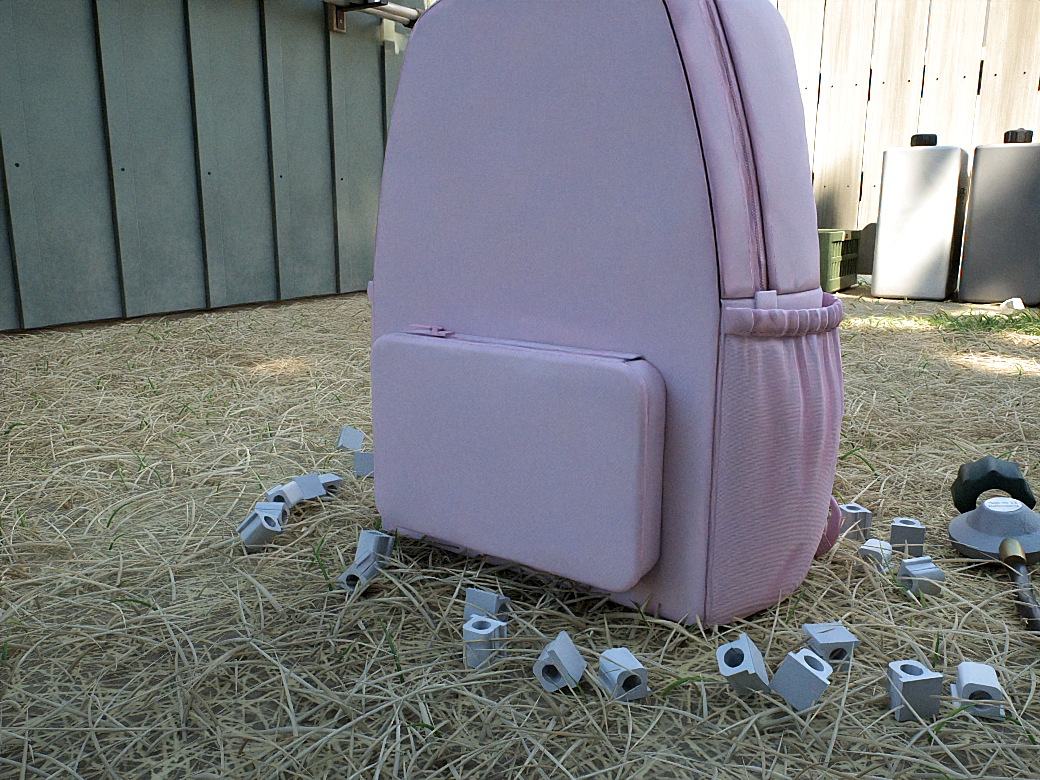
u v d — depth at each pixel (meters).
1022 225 2.039
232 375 1.200
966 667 0.399
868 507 0.658
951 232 2.138
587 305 0.467
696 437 0.442
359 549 0.546
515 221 0.484
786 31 0.496
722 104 0.422
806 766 0.336
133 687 0.411
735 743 0.357
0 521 0.591
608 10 0.430
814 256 0.475
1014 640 0.445
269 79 1.917
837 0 2.552
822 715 0.389
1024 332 1.519
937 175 2.116
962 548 0.552
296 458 0.789
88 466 0.762
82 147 1.587
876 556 0.536
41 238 1.543
